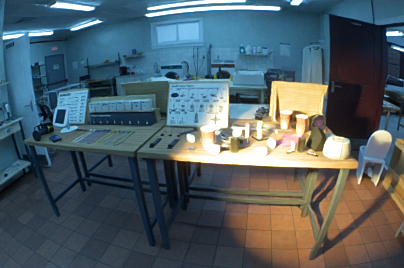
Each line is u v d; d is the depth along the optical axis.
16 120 2.034
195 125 1.508
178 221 1.825
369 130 2.709
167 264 1.378
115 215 1.876
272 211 1.878
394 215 1.471
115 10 4.456
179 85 1.555
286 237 1.554
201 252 1.488
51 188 2.231
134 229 1.716
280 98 1.586
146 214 1.417
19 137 2.567
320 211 1.784
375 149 1.889
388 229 1.338
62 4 2.768
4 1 1.595
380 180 2.071
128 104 1.574
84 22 4.990
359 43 2.301
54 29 4.735
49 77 6.199
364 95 2.553
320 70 4.900
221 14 5.398
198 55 5.992
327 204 1.861
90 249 1.447
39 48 5.441
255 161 1.056
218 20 5.485
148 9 4.663
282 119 1.416
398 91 4.390
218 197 1.840
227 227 1.734
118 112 1.659
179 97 1.551
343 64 2.500
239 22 5.392
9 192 2.035
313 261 1.275
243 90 3.207
